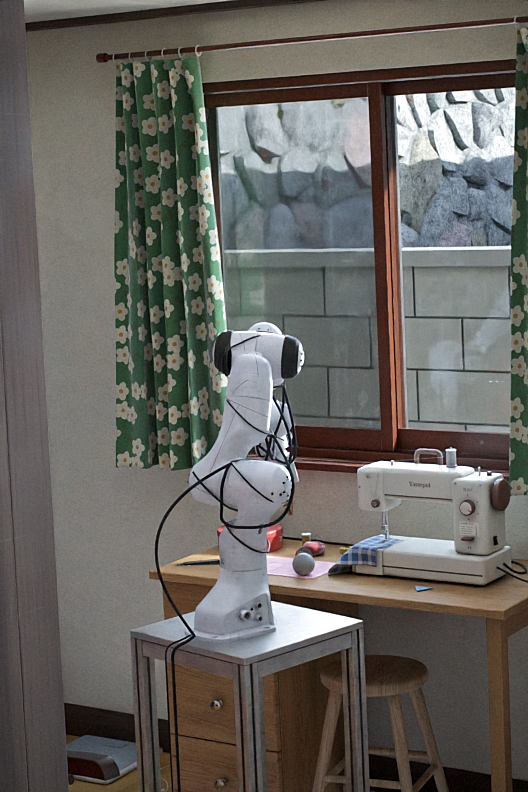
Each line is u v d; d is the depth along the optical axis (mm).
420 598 4376
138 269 5214
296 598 4741
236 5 4999
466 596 4374
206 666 3920
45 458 837
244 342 4155
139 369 5238
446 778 4942
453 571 4487
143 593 5483
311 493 5098
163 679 5475
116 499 5503
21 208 820
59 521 5643
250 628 4020
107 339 5455
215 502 4057
